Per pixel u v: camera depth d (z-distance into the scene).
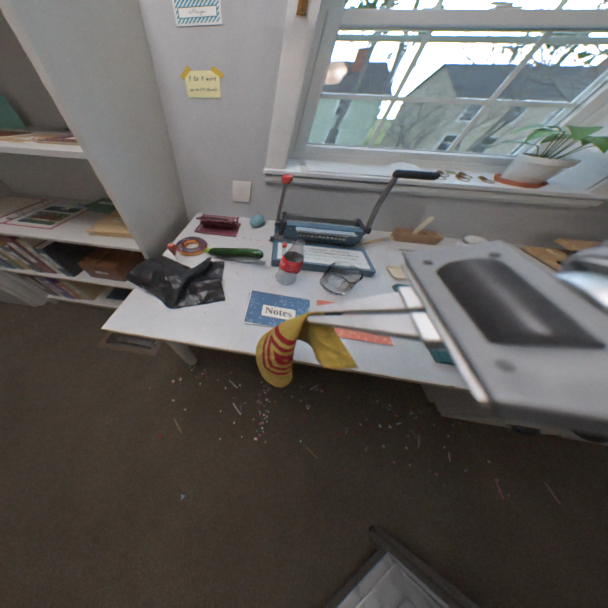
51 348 1.061
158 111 0.580
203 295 0.511
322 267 0.586
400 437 0.822
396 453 0.784
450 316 0.130
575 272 0.123
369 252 0.702
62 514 0.642
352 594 0.497
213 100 0.563
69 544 0.599
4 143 0.441
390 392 0.952
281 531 0.631
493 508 0.683
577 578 0.584
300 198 0.768
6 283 1.070
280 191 0.758
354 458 0.768
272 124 0.574
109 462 0.737
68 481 0.697
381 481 0.723
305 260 0.595
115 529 0.623
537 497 0.706
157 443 0.782
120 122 0.452
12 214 0.793
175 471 0.725
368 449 0.790
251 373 0.998
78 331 1.143
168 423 0.832
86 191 0.897
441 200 0.690
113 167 0.456
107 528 0.624
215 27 0.454
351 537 0.626
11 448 0.757
